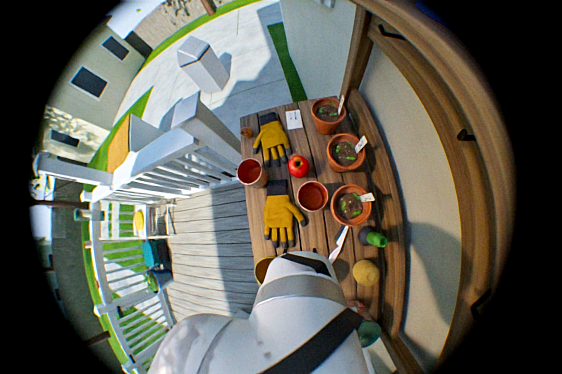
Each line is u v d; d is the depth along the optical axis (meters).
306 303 0.064
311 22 0.457
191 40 0.981
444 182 0.158
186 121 0.363
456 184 0.104
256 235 0.443
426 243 0.212
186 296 1.404
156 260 1.323
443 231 0.162
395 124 0.271
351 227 0.387
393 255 0.285
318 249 0.393
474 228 0.075
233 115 1.572
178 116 0.352
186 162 0.721
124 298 0.896
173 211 1.602
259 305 0.076
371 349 0.388
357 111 0.363
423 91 0.118
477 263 0.061
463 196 0.094
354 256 0.372
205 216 1.464
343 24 0.261
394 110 0.257
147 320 1.549
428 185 0.205
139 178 0.800
